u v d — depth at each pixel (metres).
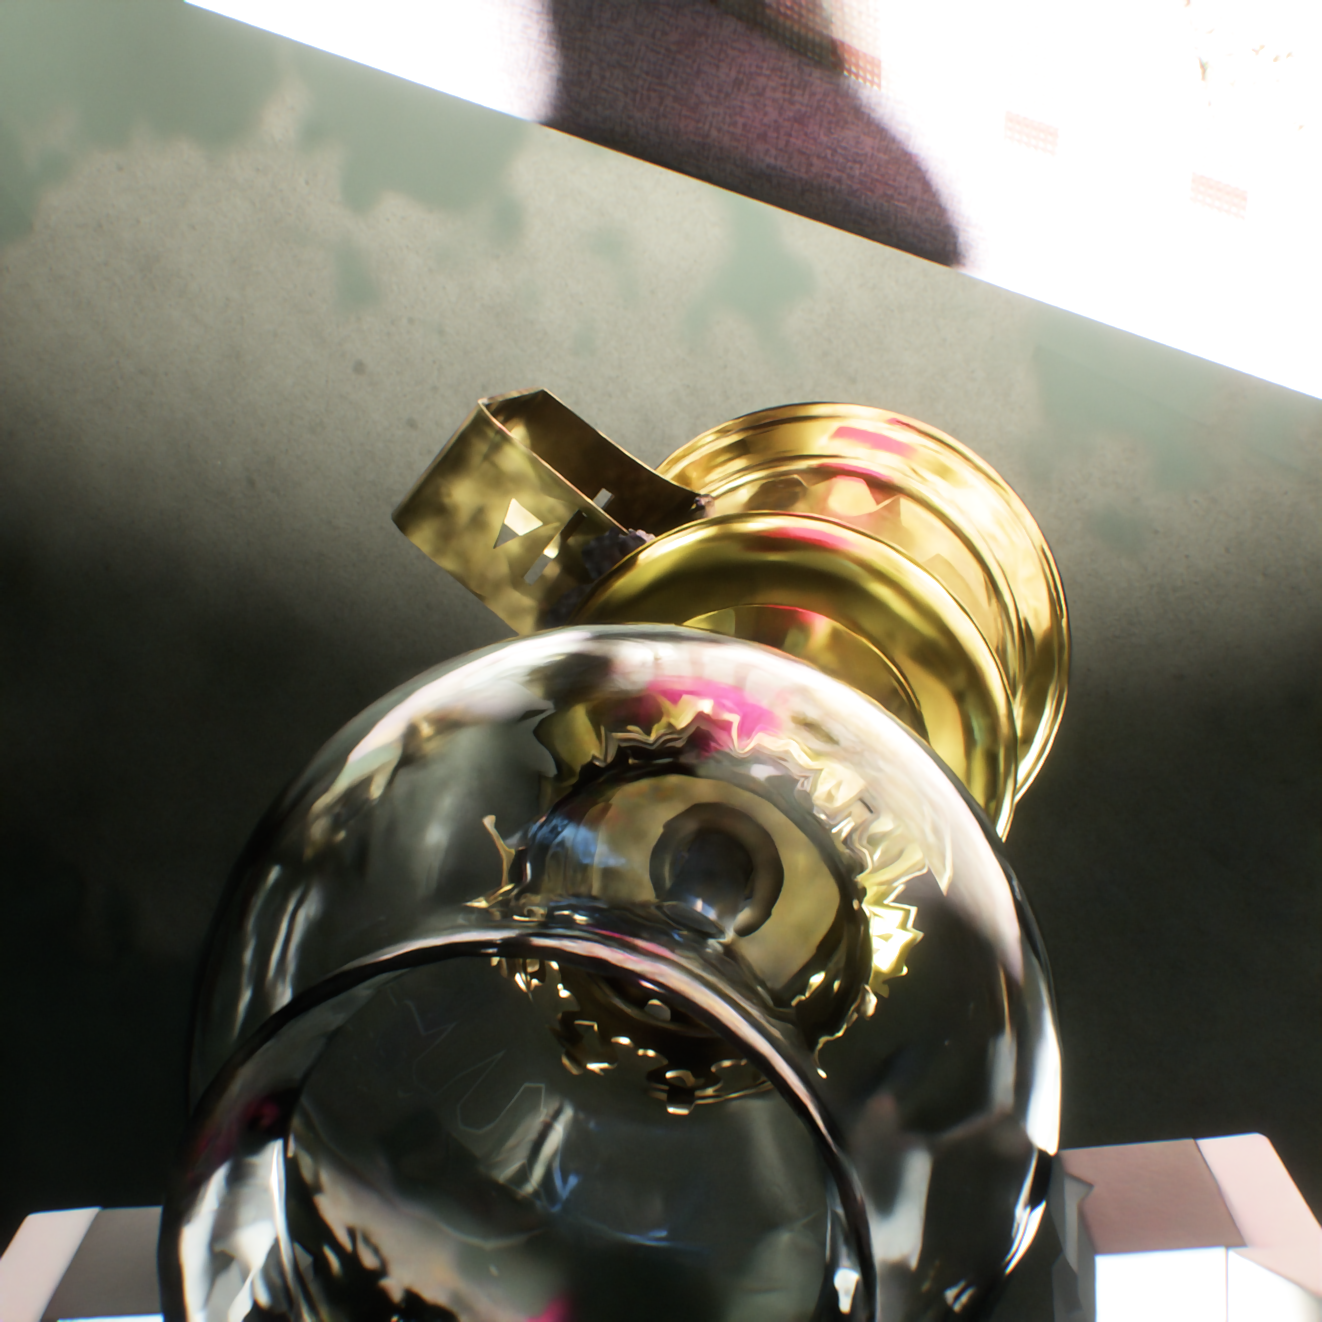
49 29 1.579
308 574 1.620
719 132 0.394
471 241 1.463
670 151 0.402
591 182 1.405
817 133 0.385
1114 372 1.278
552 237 1.432
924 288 1.319
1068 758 1.369
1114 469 1.296
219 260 1.570
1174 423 1.270
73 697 1.780
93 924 1.853
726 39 0.388
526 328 1.463
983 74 0.367
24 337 1.684
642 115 0.400
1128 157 0.359
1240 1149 0.142
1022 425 1.315
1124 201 0.363
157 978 1.835
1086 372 1.286
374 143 1.475
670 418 1.431
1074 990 1.418
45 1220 0.144
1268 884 1.330
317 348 1.552
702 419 1.420
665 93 0.397
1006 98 0.366
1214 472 1.268
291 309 1.552
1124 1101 1.425
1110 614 1.326
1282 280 0.354
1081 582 1.328
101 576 1.723
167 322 1.611
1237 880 1.339
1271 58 0.334
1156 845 1.358
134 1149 1.918
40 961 1.901
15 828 1.864
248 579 1.650
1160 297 0.365
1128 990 1.399
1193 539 1.286
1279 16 0.331
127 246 1.607
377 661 1.614
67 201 1.621
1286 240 0.352
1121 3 0.352
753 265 1.368
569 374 1.458
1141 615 1.316
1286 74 0.333
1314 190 0.339
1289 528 1.257
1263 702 1.296
